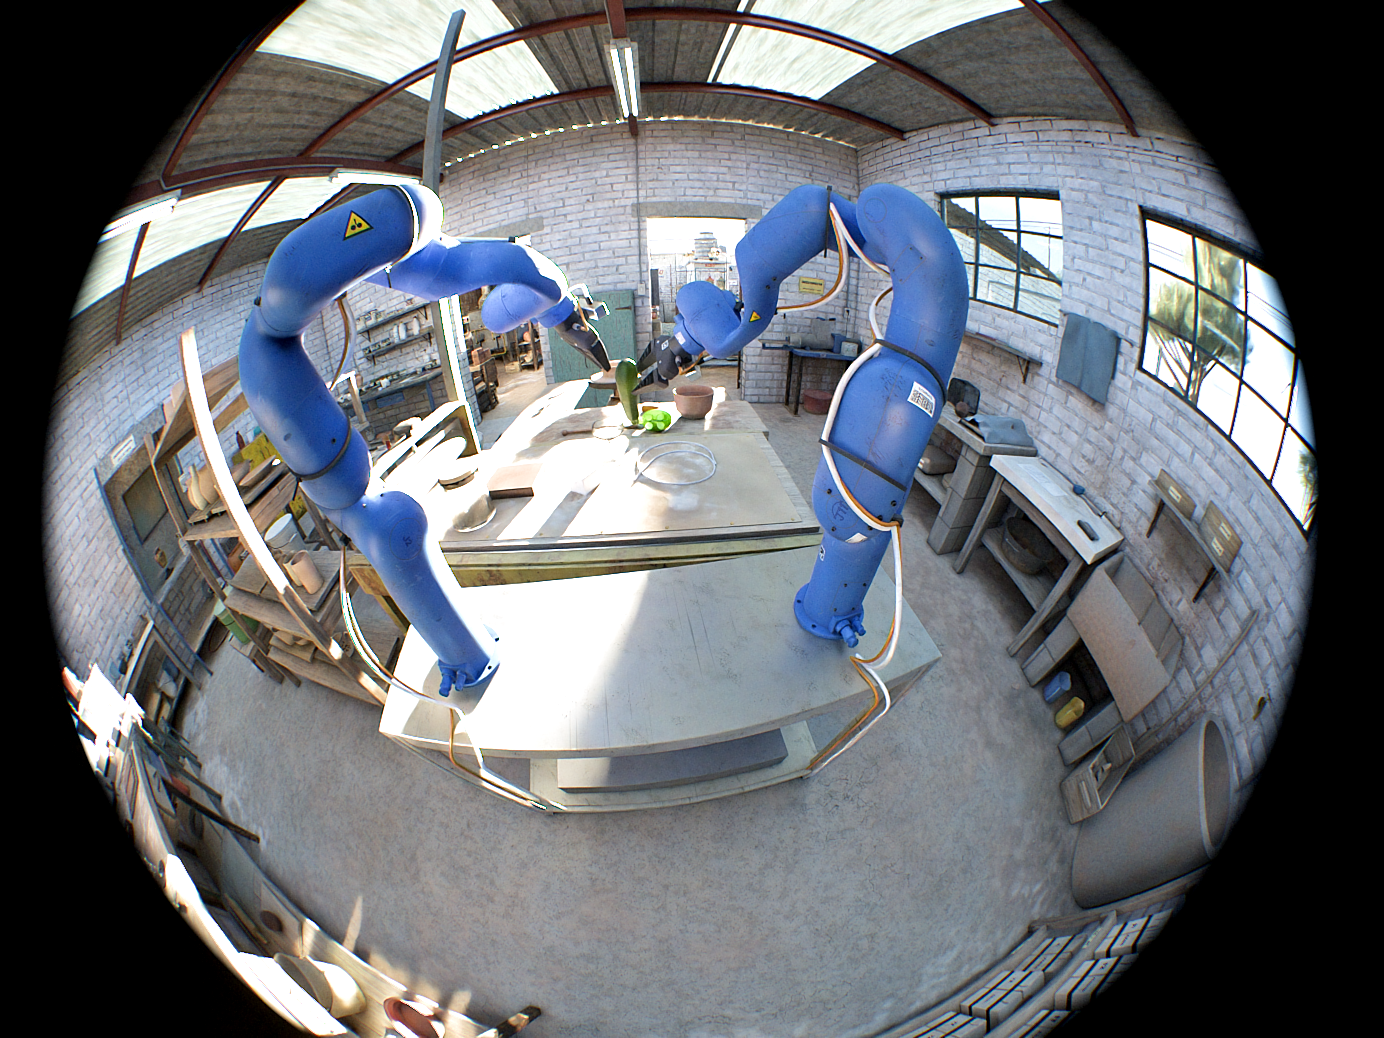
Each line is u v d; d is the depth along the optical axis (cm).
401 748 91.1
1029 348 121.8
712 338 51.5
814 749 91.6
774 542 75.1
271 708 74.0
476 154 183.5
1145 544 51.9
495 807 81.9
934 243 18.5
